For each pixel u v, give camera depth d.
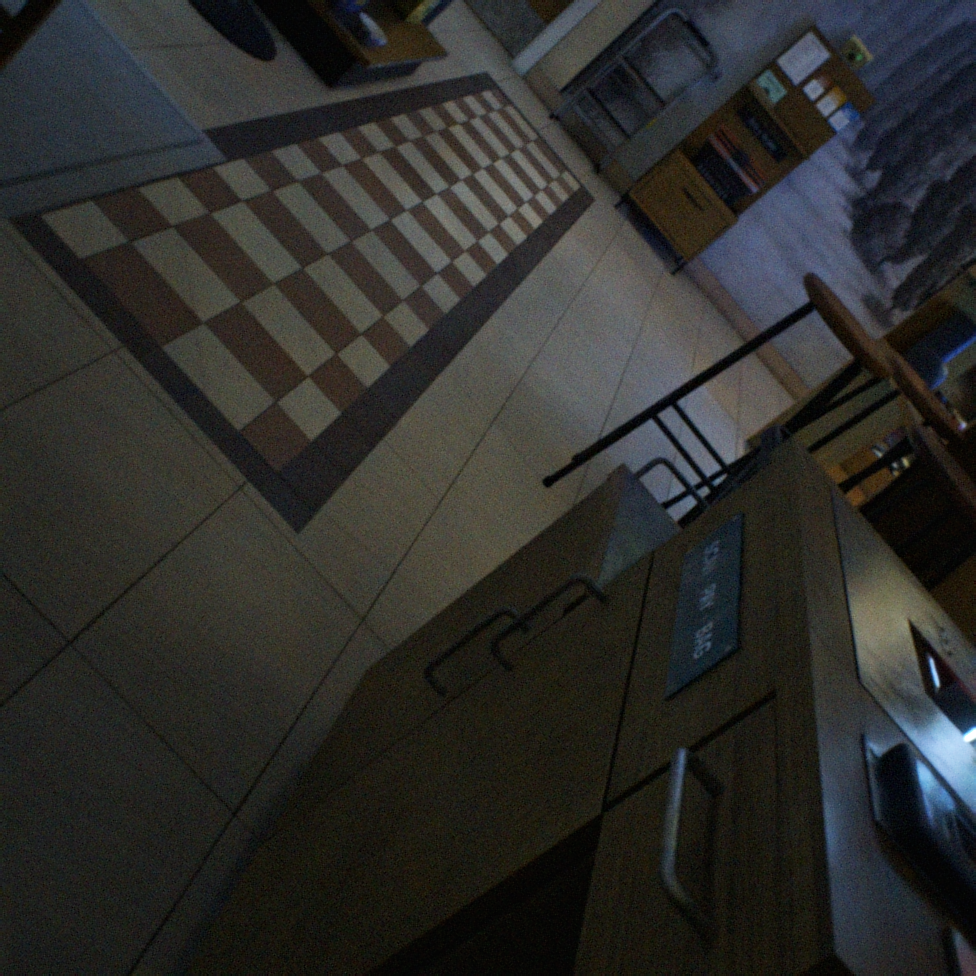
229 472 2.344
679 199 6.939
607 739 1.061
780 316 7.471
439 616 1.987
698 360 6.180
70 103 2.767
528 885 0.981
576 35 7.197
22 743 1.591
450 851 1.116
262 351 2.744
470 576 2.835
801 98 7.015
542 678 1.331
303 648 2.178
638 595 1.322
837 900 0.655
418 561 2.692
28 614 1.735
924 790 0.821
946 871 0.778
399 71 5.050
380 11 4.821
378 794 1.426
